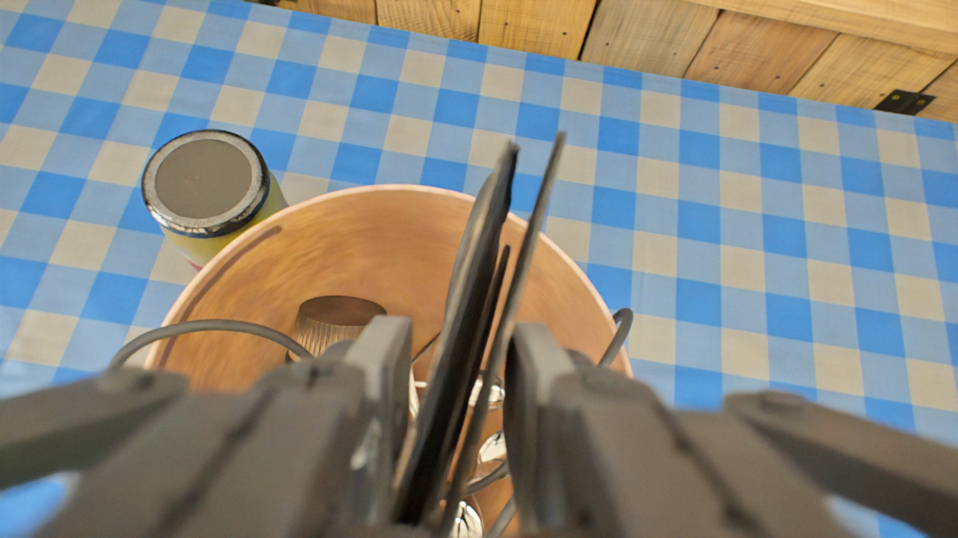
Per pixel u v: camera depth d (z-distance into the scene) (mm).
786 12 637
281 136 543
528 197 541
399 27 776
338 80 571
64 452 53
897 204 570
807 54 697
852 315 523
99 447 56
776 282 529
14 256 482
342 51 584
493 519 387
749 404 66
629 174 559
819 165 580
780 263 537
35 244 487
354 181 532
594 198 546
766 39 689
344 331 354
